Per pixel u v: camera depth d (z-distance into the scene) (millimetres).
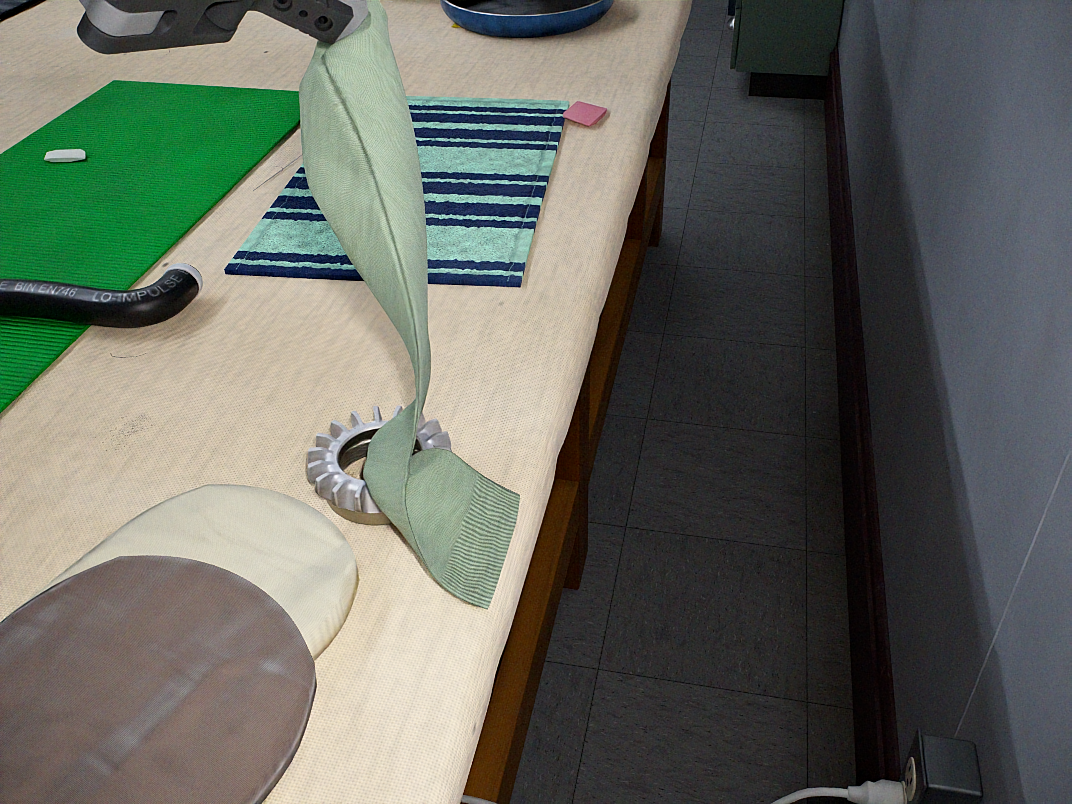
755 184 2770
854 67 2555
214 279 688
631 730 1403
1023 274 886
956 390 1086
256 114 916
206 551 456
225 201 784
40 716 340
